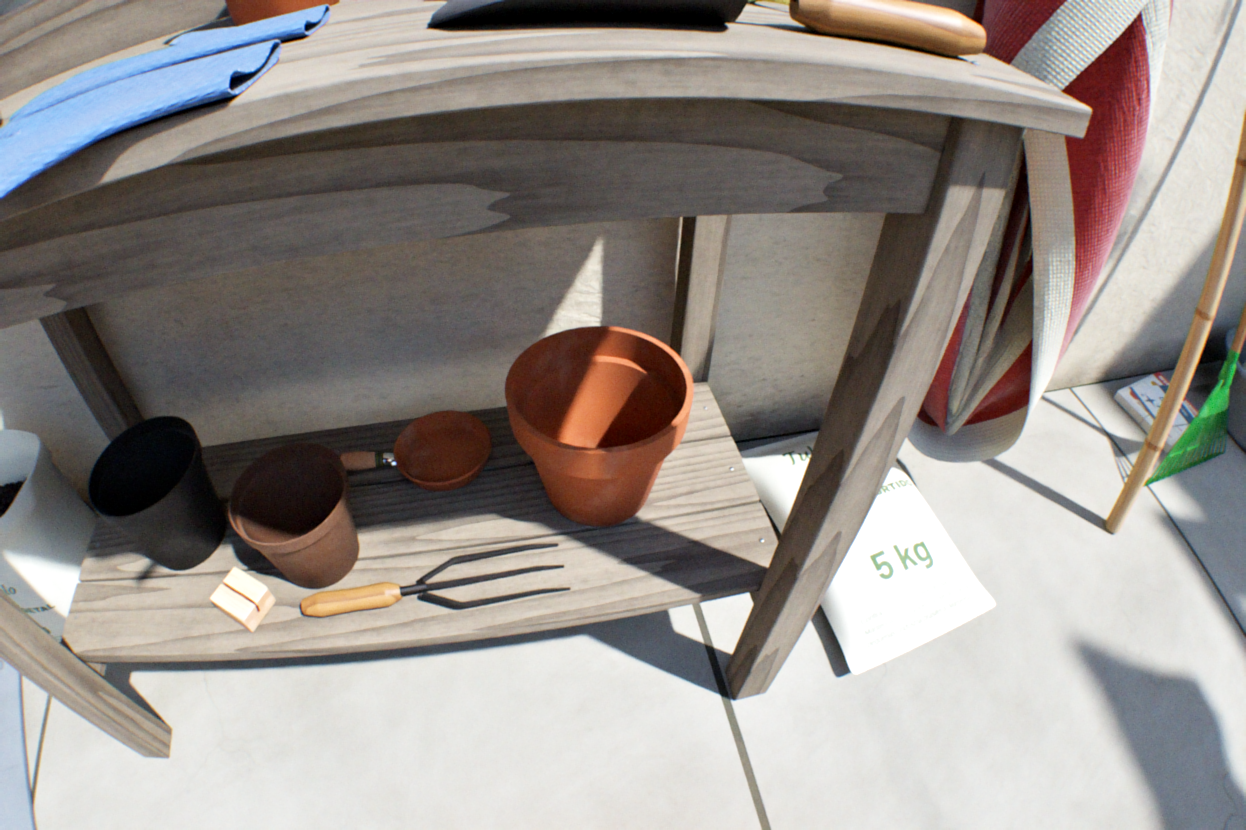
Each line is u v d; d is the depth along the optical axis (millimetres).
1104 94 539
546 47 219
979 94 244
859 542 916
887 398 418
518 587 678
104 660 570
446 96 211
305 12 311
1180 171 901
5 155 177
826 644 876
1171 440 1152
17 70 397
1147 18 454
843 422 462
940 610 858
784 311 979
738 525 744
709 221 748
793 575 585
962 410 962
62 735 666
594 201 287
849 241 905
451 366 922
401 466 769
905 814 680
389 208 267
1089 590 913
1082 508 1049
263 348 823
